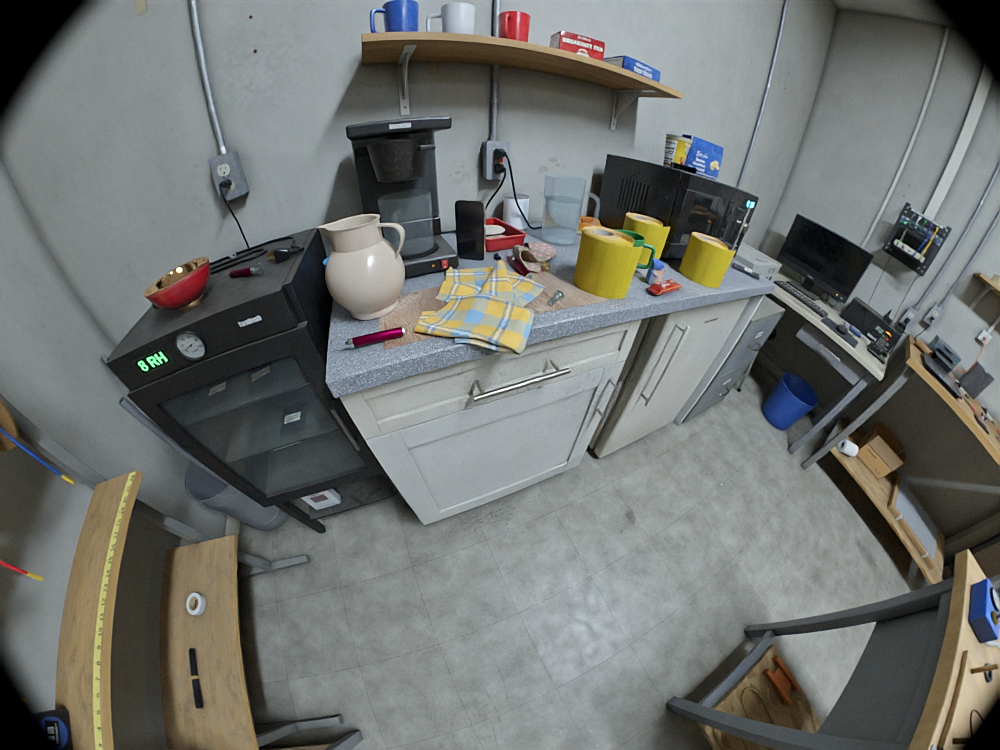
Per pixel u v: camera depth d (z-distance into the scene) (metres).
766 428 1.447
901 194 0.604
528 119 0.661
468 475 0.804
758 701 0.445
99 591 0.153
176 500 0.638
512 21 0.367
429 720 0.580
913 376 0.821
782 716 0.383
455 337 0.438
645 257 0.702
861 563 0.792
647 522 1.094
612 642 0.776
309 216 0.622
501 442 0.747
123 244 0.357
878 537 0.858
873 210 0.793
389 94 0.489
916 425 0.824
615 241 0.487
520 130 0.681
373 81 0.450
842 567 0.809
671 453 1.334
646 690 0.643
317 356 0.475
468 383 0.539
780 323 1.651
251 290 0.374
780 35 0.469
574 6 0.417
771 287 0.780
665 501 1.157
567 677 0.699
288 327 0.413
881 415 1.049
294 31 0.280
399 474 0.644
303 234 0.585
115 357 0.255
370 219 0.414
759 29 0.469
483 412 0.609
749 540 0.995
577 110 0.677
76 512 0.251
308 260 0.500
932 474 0.715
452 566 0.965
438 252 0.597
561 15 0.435
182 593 0.429
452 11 0.321
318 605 0.797
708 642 0.730
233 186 0.438
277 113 0.402
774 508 1.089
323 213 0.636
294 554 0.913
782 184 1.216
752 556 0.942
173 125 0.277
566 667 0.723
